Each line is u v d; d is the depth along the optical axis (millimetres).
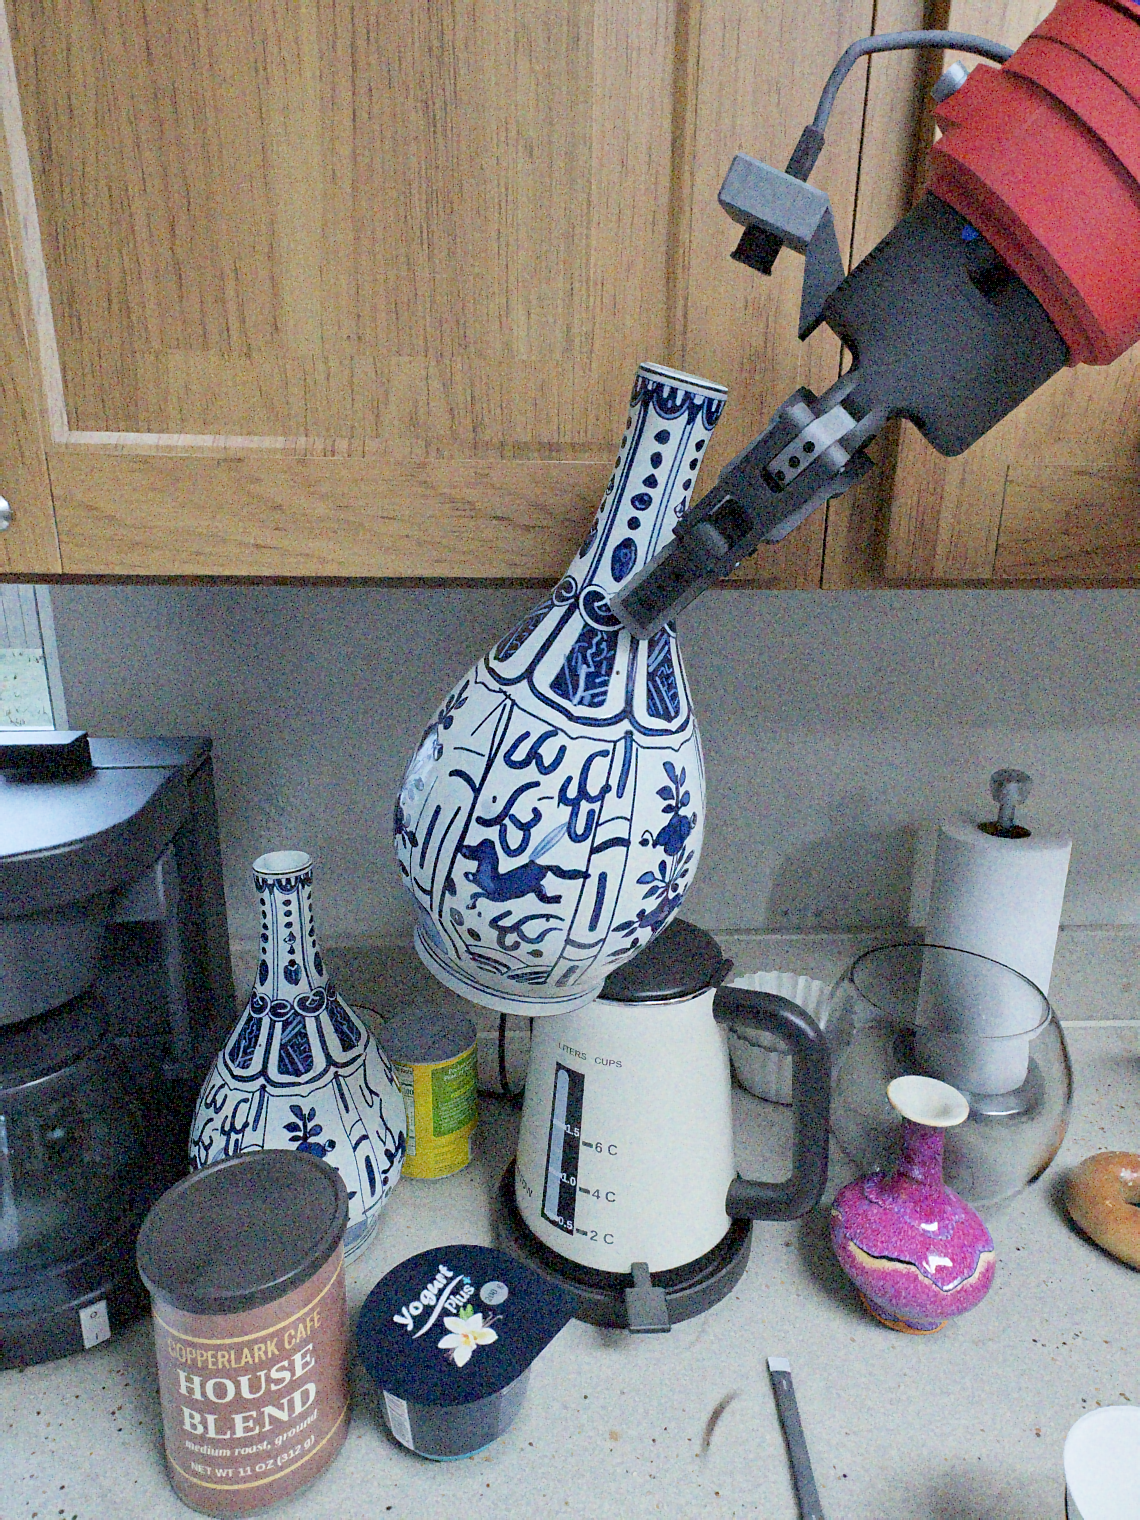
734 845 911
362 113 437
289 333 460
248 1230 505
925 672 875
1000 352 314
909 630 863
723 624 851
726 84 442
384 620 831
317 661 838
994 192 293
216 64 429
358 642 835
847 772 897
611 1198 606
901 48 340
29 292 449
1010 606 862
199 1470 499
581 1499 516
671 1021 589
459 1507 511
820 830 912
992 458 495
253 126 436
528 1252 649
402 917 910
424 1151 731
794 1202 618
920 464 494
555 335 467
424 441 482
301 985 619
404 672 845
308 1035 617
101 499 474
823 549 525
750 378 477
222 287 453
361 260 453
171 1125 732
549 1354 597
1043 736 899
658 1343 605
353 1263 662
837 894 932
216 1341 475
